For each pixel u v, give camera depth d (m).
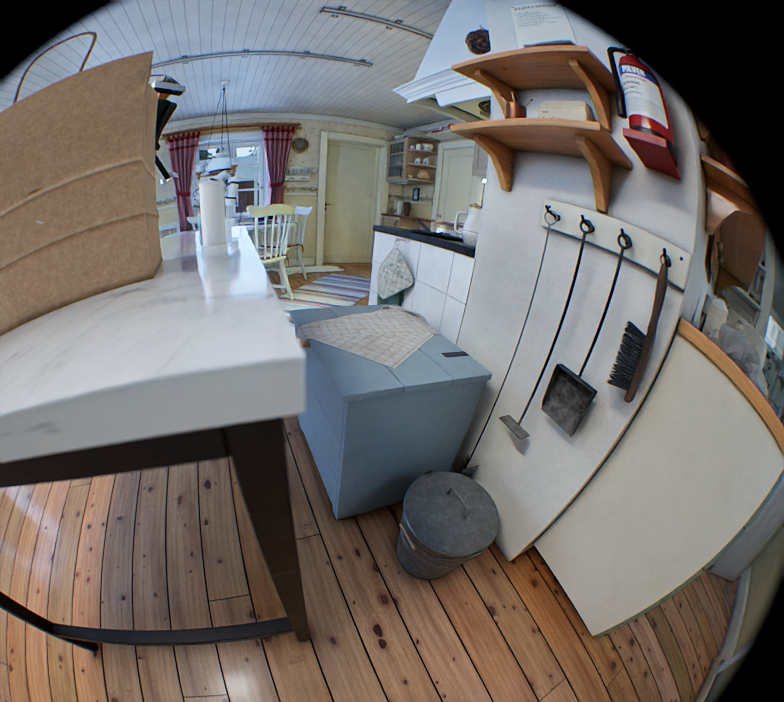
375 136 2.942
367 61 1.085
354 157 3.242
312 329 0.847
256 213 1.834
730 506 0.156
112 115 0.118
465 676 0.542
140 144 0.163
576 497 0.618
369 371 0.679
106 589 0.656
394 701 0.507
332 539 0.898
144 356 0.124
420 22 0.438
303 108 2.281
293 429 1.290
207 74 1.085
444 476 0.780
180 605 0.677
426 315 1.059
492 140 0.422
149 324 0.158
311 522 0.943
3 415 0.086
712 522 0.199
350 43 0.816
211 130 2.267
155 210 0.315
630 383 0.360
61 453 0.122
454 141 2.320
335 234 4.023
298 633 0.541
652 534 0.363
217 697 0.486
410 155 2.822
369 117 2.549
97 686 0.399
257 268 0.275
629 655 0.412
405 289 1.149
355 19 0.498
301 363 0.126
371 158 3.301
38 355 0.134
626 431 0.448
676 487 0.312
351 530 0.926
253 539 0.879
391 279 1.119
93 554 0.736
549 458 0.643
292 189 3.260
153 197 0.291
